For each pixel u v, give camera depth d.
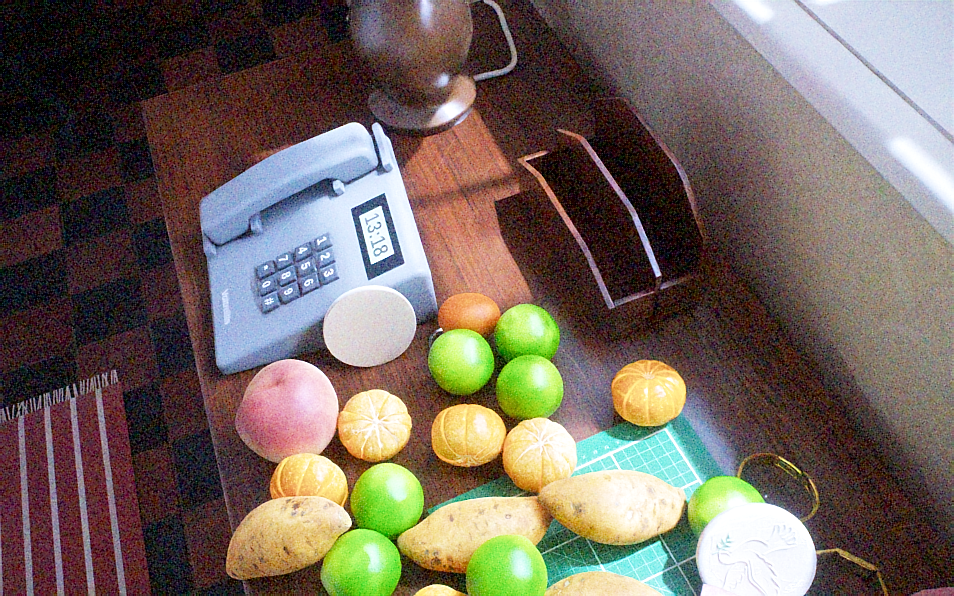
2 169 2.165
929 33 0.604
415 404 0.740
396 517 0.633
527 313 0.723
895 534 0.640
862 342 0.704
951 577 0.617
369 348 0.756
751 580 0.595
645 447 0.695
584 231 0.833
